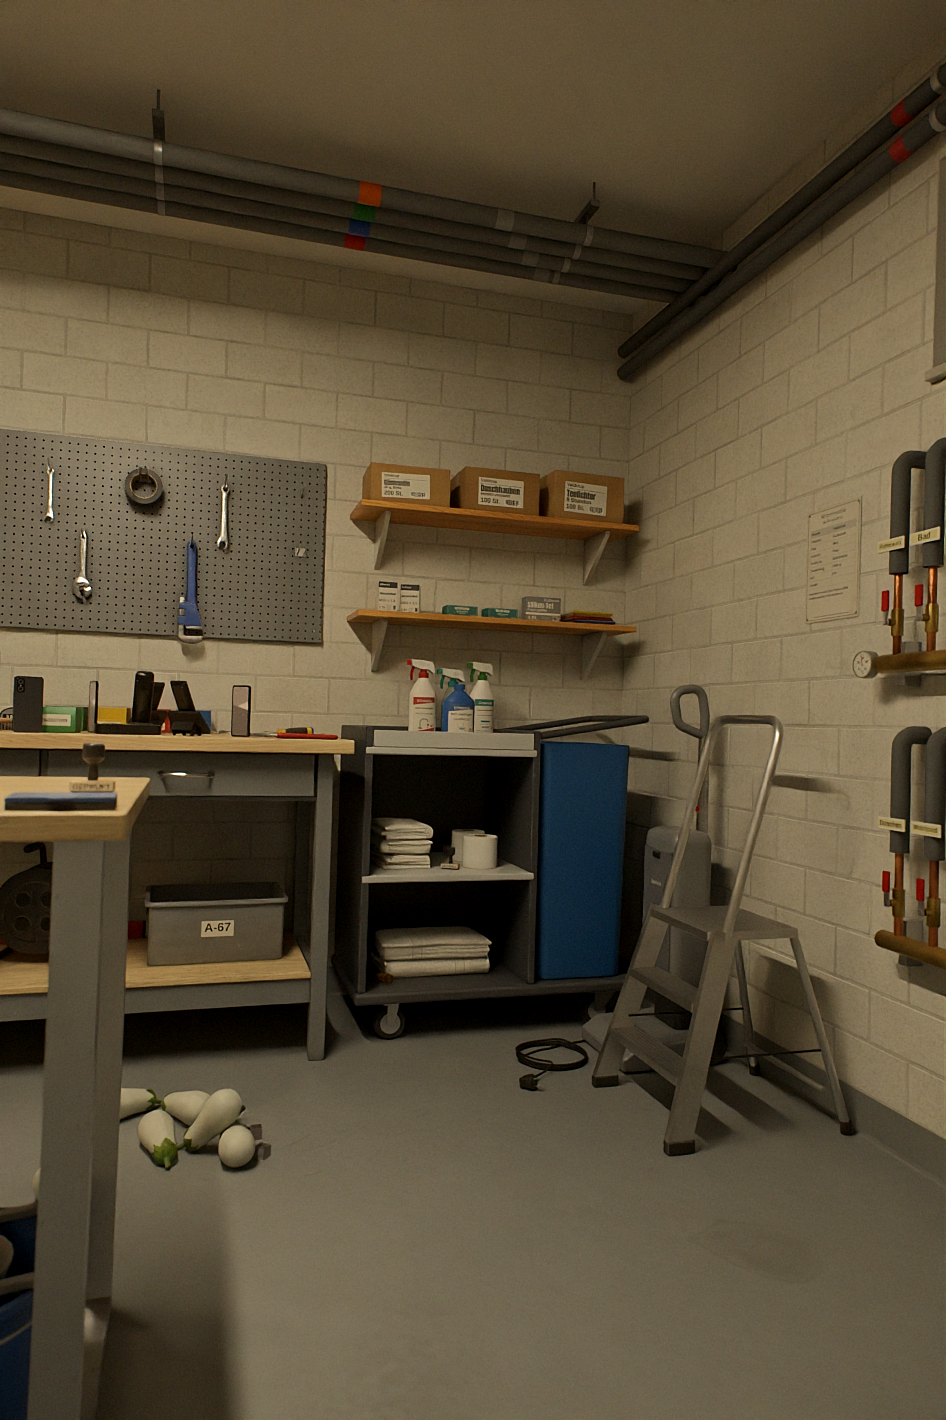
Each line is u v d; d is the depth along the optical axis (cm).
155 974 256.8
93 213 299.4
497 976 297.3
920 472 213.9
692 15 210.1
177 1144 210.1
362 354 329.8
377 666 330.4
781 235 256.7
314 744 257.6
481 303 342.4
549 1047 277.0
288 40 221.1
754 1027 268.5
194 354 313.8
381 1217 181.7
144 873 308.0
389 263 324.9
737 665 282.5
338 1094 239.9
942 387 208.6
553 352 350.4
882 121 219.9
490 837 295.7
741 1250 174.3
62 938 103.1
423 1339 146.9
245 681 317.5
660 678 328.6
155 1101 227.1
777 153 258.4
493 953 321.6
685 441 317.4
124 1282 159.5
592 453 354.4
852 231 239.6
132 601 305.6
